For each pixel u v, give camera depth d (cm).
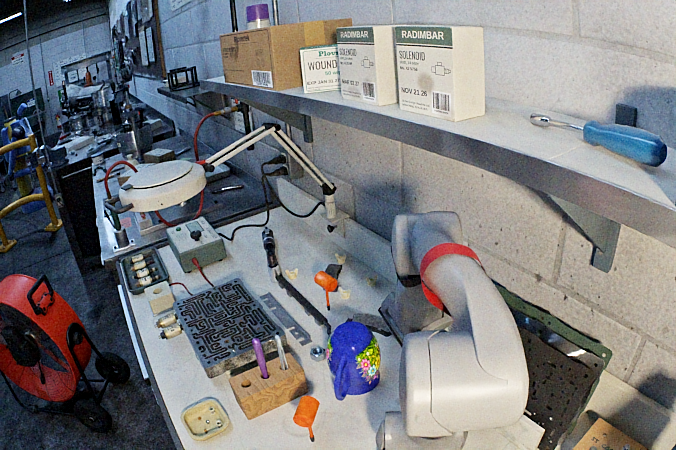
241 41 87.1
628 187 30.1
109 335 233.9
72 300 268.8
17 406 171.5
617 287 55.9
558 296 67.2
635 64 42.7
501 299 25.9
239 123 173.5
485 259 80.8
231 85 95.4
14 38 658.6
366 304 101.5
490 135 43.9
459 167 79.3
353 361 72.3
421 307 52.6
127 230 153.8
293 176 135.1
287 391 74.9
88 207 293.0
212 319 90.2
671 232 25.4
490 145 39.7
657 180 31.0
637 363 54.5
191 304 94.9
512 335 23.5
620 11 41.3
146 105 418.5
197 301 96.4
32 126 721.6
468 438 64.6
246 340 83.0
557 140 41.7
